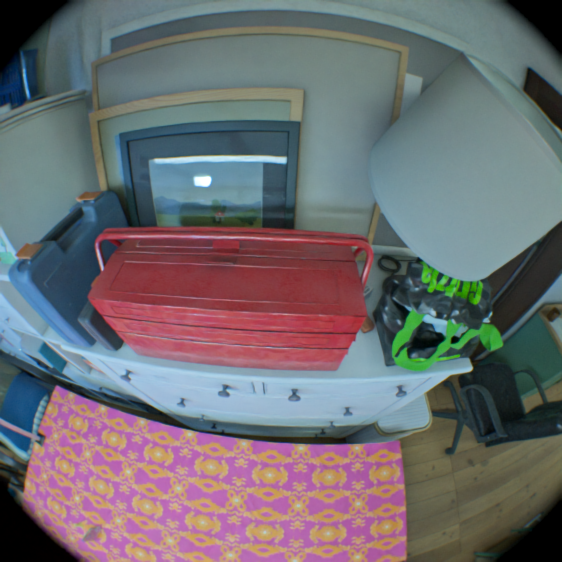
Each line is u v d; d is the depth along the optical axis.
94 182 0.533
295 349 0.385
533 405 1.357
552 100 0.323
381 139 0.386
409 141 0.294
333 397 0.591
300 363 0.428
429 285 0.397
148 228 0.340
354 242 0.338
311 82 0.424
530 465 0.950
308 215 0.631
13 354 1.004
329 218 0.636
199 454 0.721
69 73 0.353
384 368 0.462
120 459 0.640
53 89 0.370
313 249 0.402
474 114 0.188
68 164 0.418
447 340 0.418
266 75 0.414
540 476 0.825
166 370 0.437
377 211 0.613
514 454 1.081
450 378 1.682
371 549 0.463
